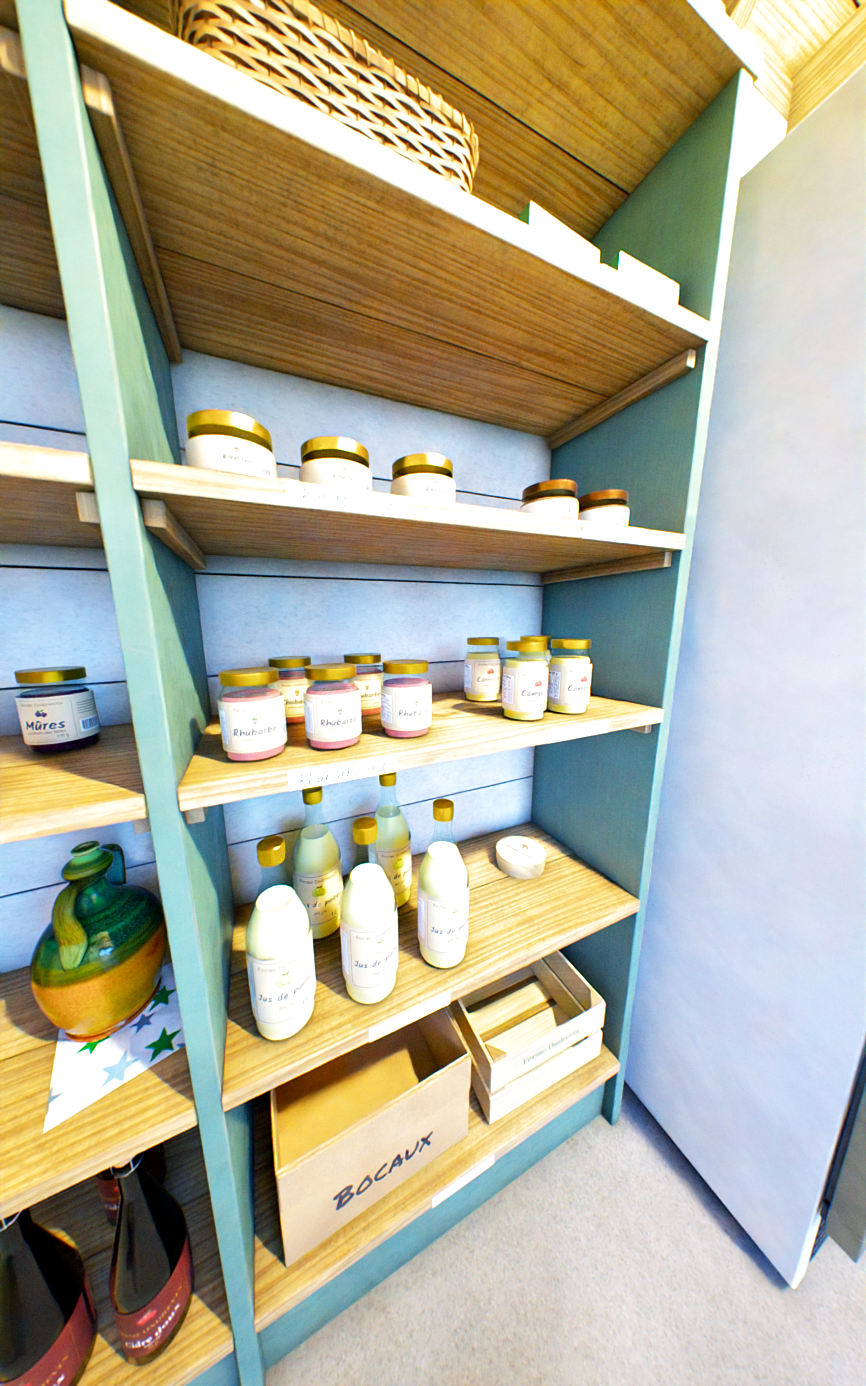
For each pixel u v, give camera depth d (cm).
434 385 64.6
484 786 95.0
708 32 46.3
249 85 29.4
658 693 66.6
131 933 50.0
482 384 64.4
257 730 41.7
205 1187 64.0
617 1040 81.5
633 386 64.3
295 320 50.3
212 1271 55.7
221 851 61.8
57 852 59.9
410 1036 86.5
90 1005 46.8
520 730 54.0
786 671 56.7
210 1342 50.2
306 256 41.5
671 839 75.3
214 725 58.5
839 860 53.1
